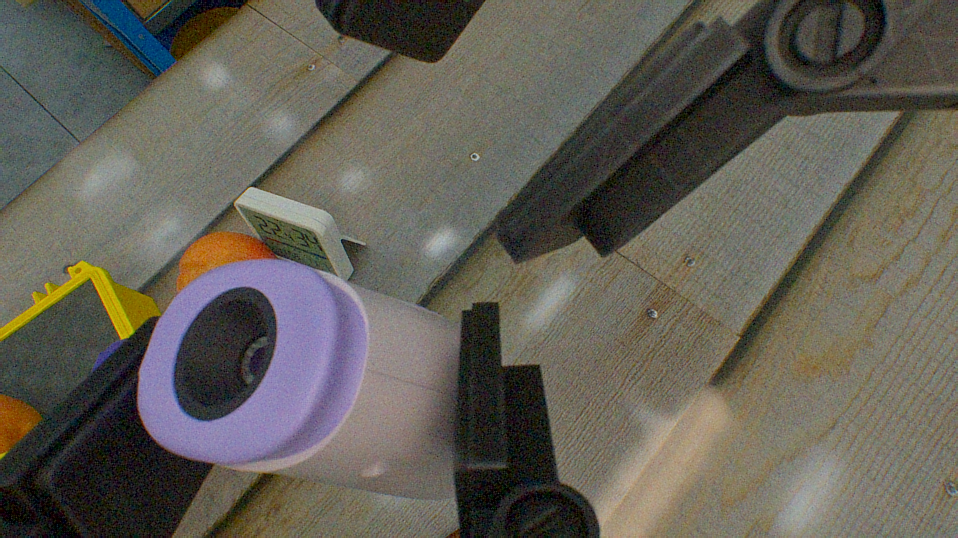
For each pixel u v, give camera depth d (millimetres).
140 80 1577
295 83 542
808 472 353
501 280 432
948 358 368
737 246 418
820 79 52
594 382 393
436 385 88
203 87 557
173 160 525
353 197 481
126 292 431
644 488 362
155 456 83
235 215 490
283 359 69
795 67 55
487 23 540
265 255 410
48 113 1574
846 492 346
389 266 450
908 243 402
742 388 378
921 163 424
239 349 82
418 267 446
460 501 64
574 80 499
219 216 492
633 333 403
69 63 1645
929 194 414
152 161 528
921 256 397
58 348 388
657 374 389
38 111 1583
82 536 68
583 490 366
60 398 373
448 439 94
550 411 389
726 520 349
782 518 345
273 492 392
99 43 1662
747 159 445
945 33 51
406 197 474
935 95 53
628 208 70
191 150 527
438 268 444
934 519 334
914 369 368
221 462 67
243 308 78
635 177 69
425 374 85
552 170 67
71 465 66
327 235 388
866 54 51
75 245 501
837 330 385
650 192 68
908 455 349
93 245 498
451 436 94
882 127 440
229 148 521
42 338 393
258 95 543
